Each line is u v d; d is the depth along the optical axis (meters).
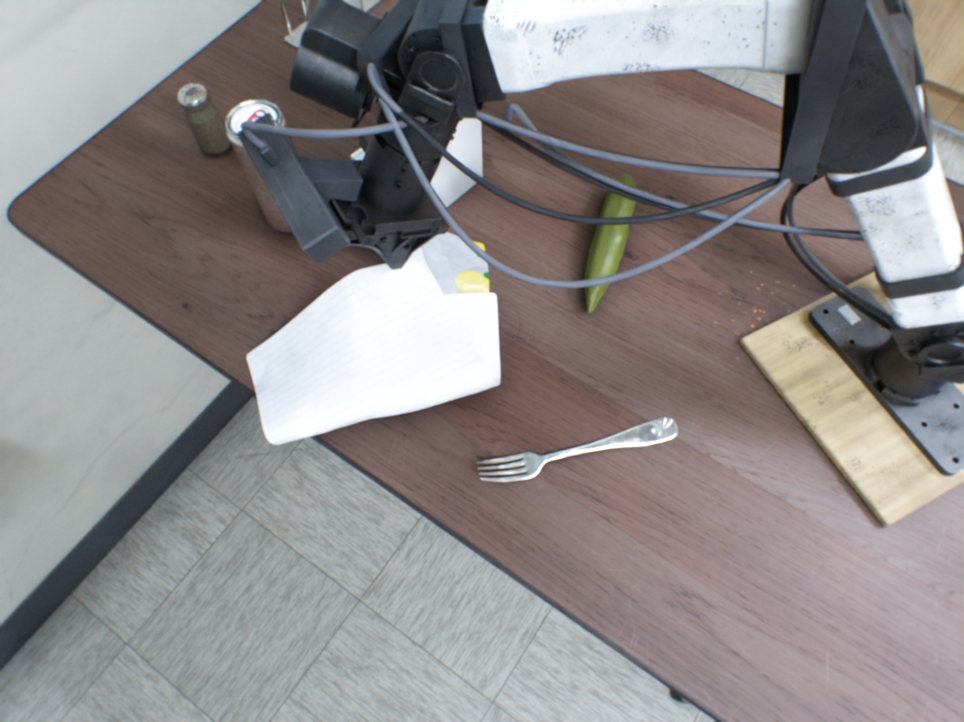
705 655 0.593
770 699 0.577
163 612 1.327
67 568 1.295
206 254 0.790
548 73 0.442
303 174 0.510
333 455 1.463
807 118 0.401
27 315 0.952
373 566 1.359
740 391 0.703
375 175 0.549
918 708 0.572
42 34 0.782
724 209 0.807
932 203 0.467
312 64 0.487
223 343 0.738
